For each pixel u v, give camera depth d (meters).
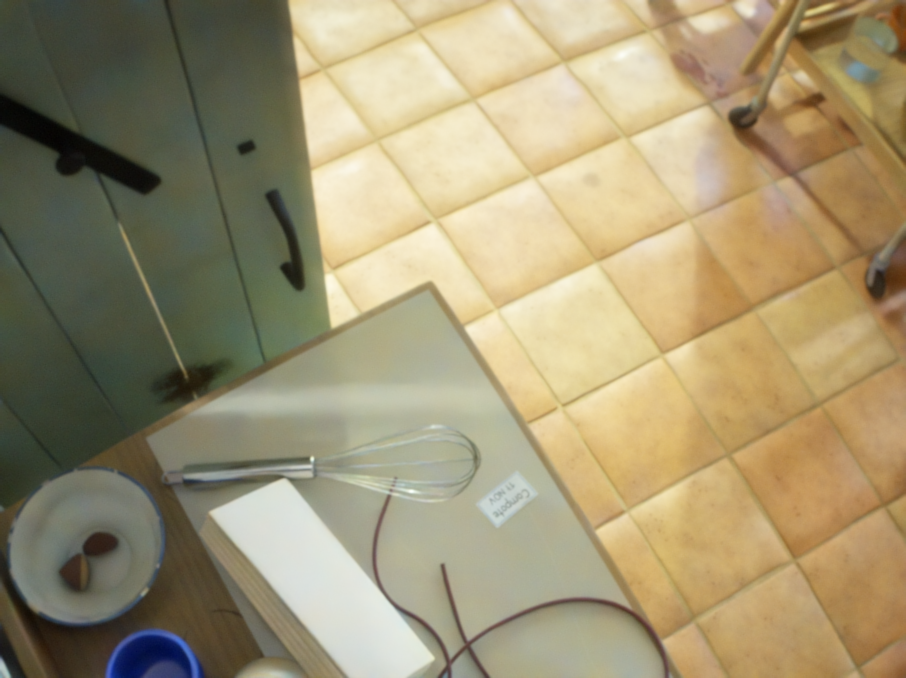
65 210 0.893
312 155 2.085
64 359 1.129
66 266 0.973
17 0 0.639
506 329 2.024
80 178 0.862
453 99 2.102
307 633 0.959
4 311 0.990
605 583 1.047
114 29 0.712
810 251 2.043
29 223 0.884
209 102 0.846
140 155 0.872
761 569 1.948
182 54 0.775
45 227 0.901
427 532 1.056
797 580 1.944
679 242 2.046
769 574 1.951
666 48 2.122
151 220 0.971
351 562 1.022
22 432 1.229
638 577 1.949
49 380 1.153
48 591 1.031
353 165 2.080
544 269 2.040
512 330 2.023
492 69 2.113
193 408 1.080
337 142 2.089
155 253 1.026
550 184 2.068
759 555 1.952
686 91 2.103
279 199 1.015
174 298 1.123
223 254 1.087
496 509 1.058
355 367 1.082
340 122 2.096
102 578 1.050
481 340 2.019
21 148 0.788
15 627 0.979
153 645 1.013
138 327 1.143
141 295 1.086
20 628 0.979
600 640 1.039
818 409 1.992
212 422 1.076
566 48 2.122
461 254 2.048
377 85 2.110
